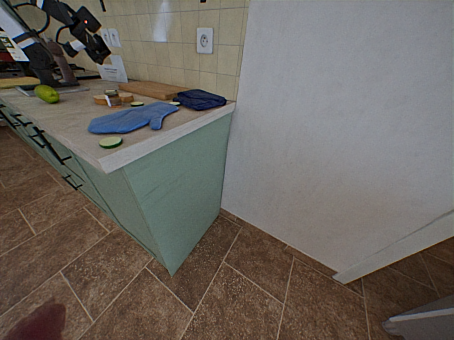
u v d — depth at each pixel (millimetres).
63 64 750
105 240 1049
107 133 375
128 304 795
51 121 412
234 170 938
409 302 868
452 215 491
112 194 621
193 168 625
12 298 789
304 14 447
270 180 828
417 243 588
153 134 384
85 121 425
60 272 891
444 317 568
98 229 1108
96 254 976
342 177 622
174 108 526
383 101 452
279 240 1037
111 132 370
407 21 363
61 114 455
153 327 735
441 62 367
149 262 956
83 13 597
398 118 453
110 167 314
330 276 949
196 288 865
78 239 1044
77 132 370
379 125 483
